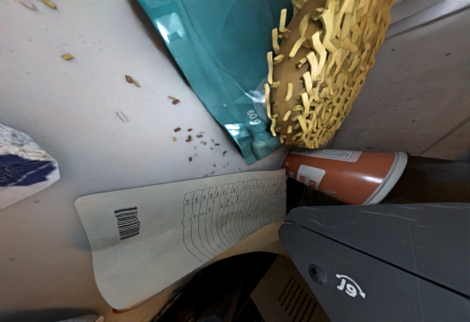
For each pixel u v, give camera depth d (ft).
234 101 0.217
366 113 0.454
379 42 0.221
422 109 0.358
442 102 0.326
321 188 0.420
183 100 0.190
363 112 0.458
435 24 0.254
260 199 0.496
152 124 0.177
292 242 0.174
